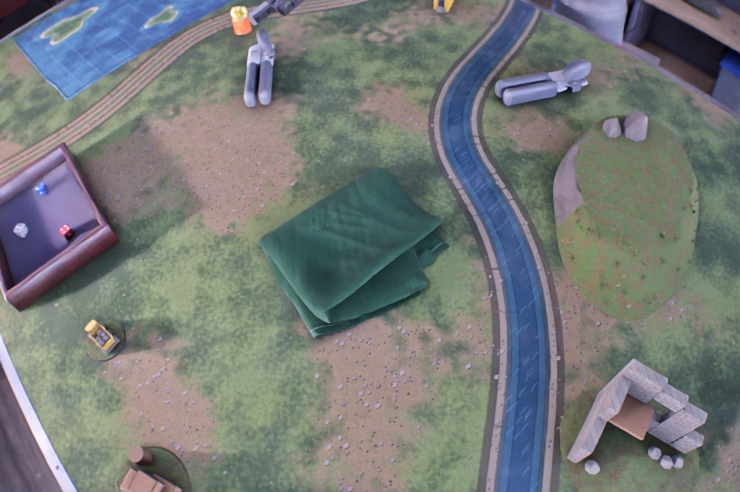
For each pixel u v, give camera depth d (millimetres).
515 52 920
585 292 616
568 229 653
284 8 713
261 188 745
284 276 644
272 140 803
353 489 499
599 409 478
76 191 755
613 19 1019
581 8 1026
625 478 476
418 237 657
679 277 614
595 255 614
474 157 761
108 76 955
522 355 575
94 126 862
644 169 677
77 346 605
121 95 910
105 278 666
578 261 627
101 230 666
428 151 772
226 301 637
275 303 633
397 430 534
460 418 537
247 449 527
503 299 620
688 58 2155
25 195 759
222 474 511
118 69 966
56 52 1040
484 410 541
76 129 862
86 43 1045
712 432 495
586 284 617
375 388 563
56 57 1026
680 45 2148
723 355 549
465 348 585
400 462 513
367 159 768
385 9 1027
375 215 684
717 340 562
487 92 850
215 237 697
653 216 628
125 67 968
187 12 1077
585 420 517
